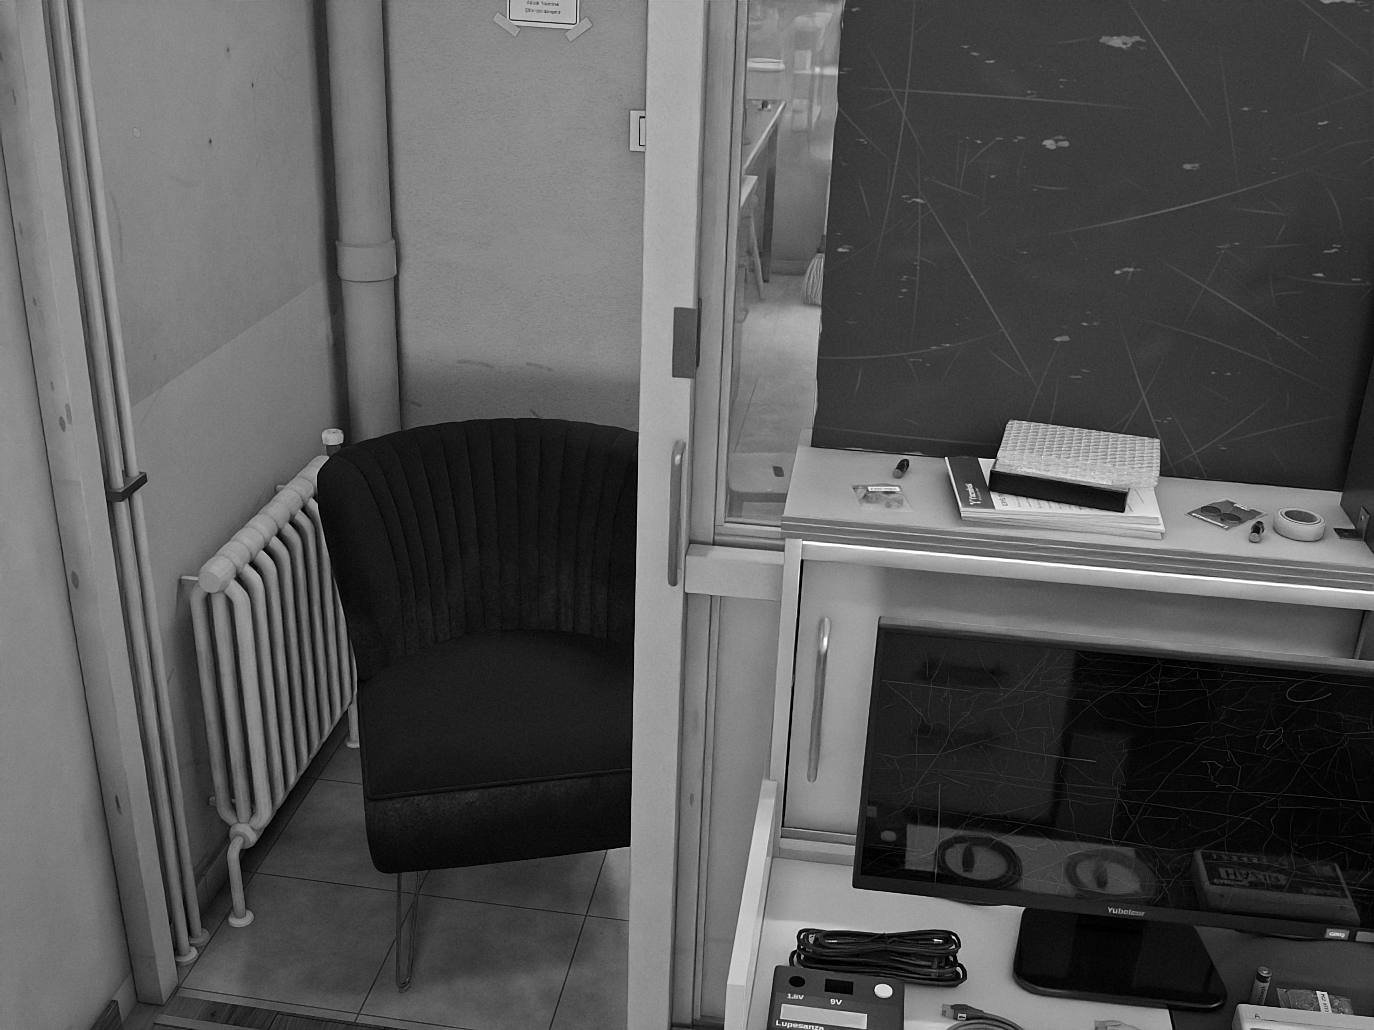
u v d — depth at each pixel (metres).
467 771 2.371
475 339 3.166
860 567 1.593
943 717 1.477
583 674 2.634
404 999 2.497
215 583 2.426
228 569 2.444
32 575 2.041
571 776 2.392
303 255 2.915
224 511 2.657
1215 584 1.511
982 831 1.526
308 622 2.748
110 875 2.338
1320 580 1.479
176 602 2.496
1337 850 1.472
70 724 2.178
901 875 1.563
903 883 1.568
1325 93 1.524
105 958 2.341
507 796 2.377
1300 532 1.523
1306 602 1.504
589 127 2.944
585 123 2.942
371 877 2.800
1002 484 1.565
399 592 2.645
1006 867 1.539
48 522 2.071
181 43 2.327
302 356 2.959
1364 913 1.498
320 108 2.929
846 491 1.613
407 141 3.011
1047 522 1.540
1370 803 1.445
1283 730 1.427
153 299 2.320
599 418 3.198
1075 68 1.553
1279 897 1.505
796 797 1.726
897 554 1.551
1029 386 1.673
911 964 1.520
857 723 1.673
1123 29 1.533
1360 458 1.565
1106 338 1.642
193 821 2.634
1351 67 1.511
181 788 2.484
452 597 2.736
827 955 1.534
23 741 2.052
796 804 1.730
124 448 2.215
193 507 2.530
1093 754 1.469
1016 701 1.458
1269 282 1.596
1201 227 1.587
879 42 1.574
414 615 2.677
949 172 1.608
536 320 3.128
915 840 1.542
